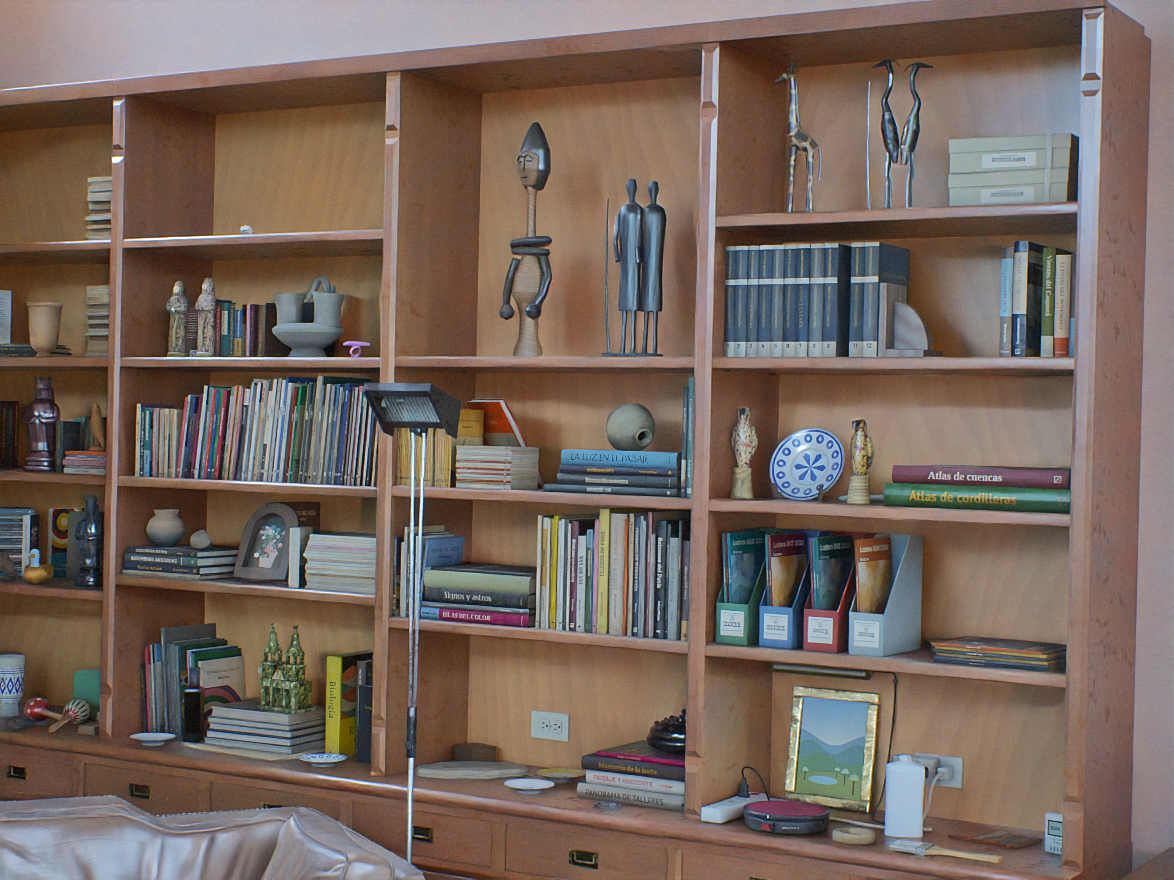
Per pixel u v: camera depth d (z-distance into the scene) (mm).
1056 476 4216
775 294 4593
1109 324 4248
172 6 5996
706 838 4511
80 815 4407
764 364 4537
